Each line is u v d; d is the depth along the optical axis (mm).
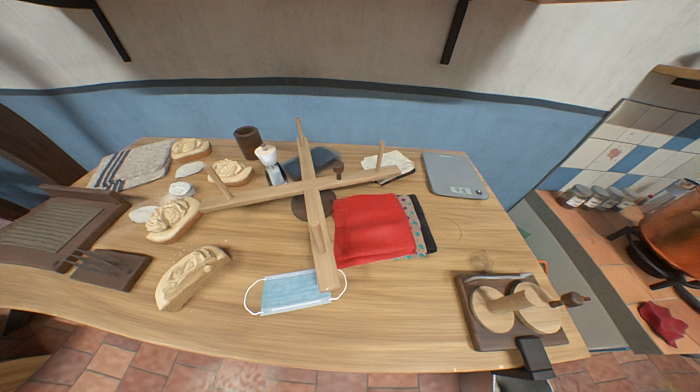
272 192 366
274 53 455
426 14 386
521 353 226
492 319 254
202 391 640
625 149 594
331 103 555
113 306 251
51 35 386
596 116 527
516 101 519
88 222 334
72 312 232
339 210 411
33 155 484
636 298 441
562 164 671
